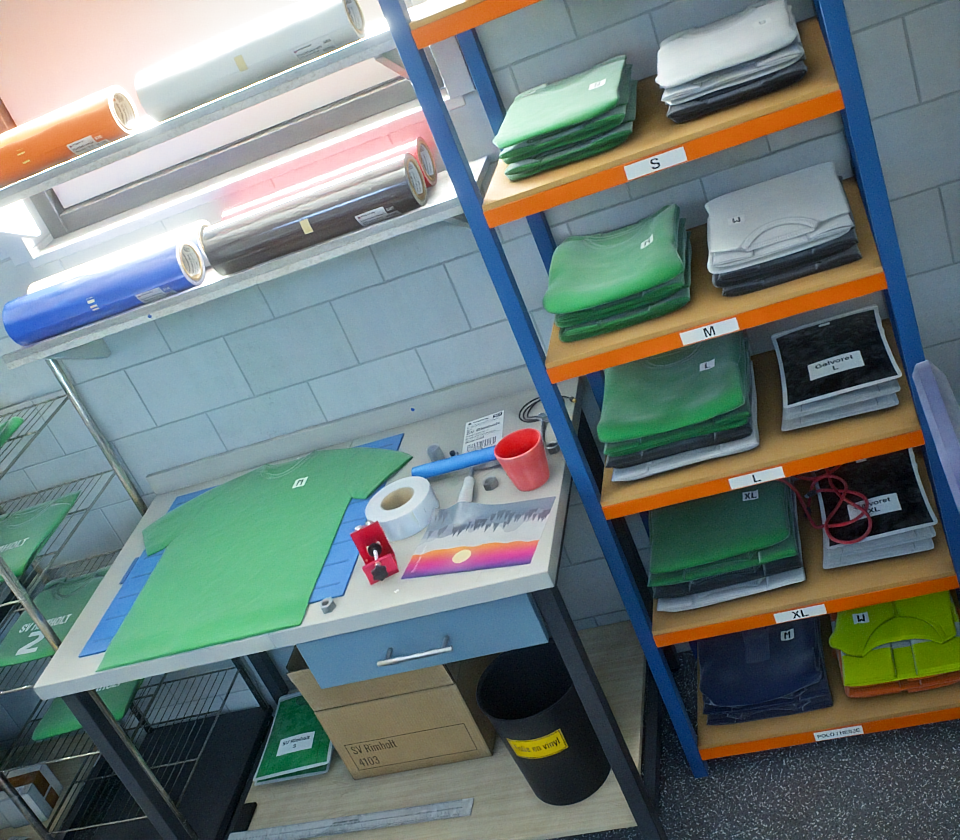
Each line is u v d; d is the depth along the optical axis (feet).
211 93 7.996
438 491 8.656
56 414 10.429
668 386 8.336
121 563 9.781
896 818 8.401
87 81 9.173
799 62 6.763
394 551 8.211
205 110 7.751
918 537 8.197
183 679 11.787
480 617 7.644
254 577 8.631
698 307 7.462
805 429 7.917
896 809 8.461
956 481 5.936
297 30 7.642
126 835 11.034
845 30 6.299
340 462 9.624
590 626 10.709
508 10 6.529
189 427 10.265
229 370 9.882
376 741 9.807
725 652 9.619
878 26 7.644
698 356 8.540
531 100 7.723
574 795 8.850
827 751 9.127
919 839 8.192
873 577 8.254
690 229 8.528
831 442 7.679
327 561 8.431
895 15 7.593
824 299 7.117
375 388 9.739
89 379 10.169
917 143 7.992
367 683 9.431
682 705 9.114
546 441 8.626
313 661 8.103
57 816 11.396
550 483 8.127
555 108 7.307
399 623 7.787
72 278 8.924
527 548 7.585
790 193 7.697
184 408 10.166
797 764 9.140
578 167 7.035
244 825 10.139
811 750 9.197
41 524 9.974
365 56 7.389
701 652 9.665
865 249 7.208
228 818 10.741
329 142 8.689
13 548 9.775
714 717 9.381
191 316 9.663
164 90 8.002
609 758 8.212
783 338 8.527
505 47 8.104
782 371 8.182
